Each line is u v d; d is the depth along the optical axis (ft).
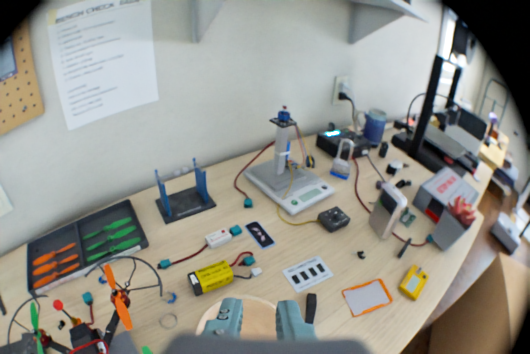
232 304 0.445
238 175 2.245
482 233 5.223
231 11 1.566
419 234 1.845
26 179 1.491
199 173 1.910
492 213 5.855
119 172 1.984
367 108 3.280
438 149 2.703
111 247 1.689
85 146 1.672
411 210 1.996
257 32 1.803
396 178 2.387
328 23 2.034
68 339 1.223
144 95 1.701
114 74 1.466
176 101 1.882
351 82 2.773
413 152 2.845
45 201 1.699
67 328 1.272
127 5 1.162
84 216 1.951
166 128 1.988
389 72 3.033
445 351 2.764
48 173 1.594
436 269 1.594
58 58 1.142
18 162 1.376
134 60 1.479
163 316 1.397
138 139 1.907
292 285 1.551
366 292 1.499
